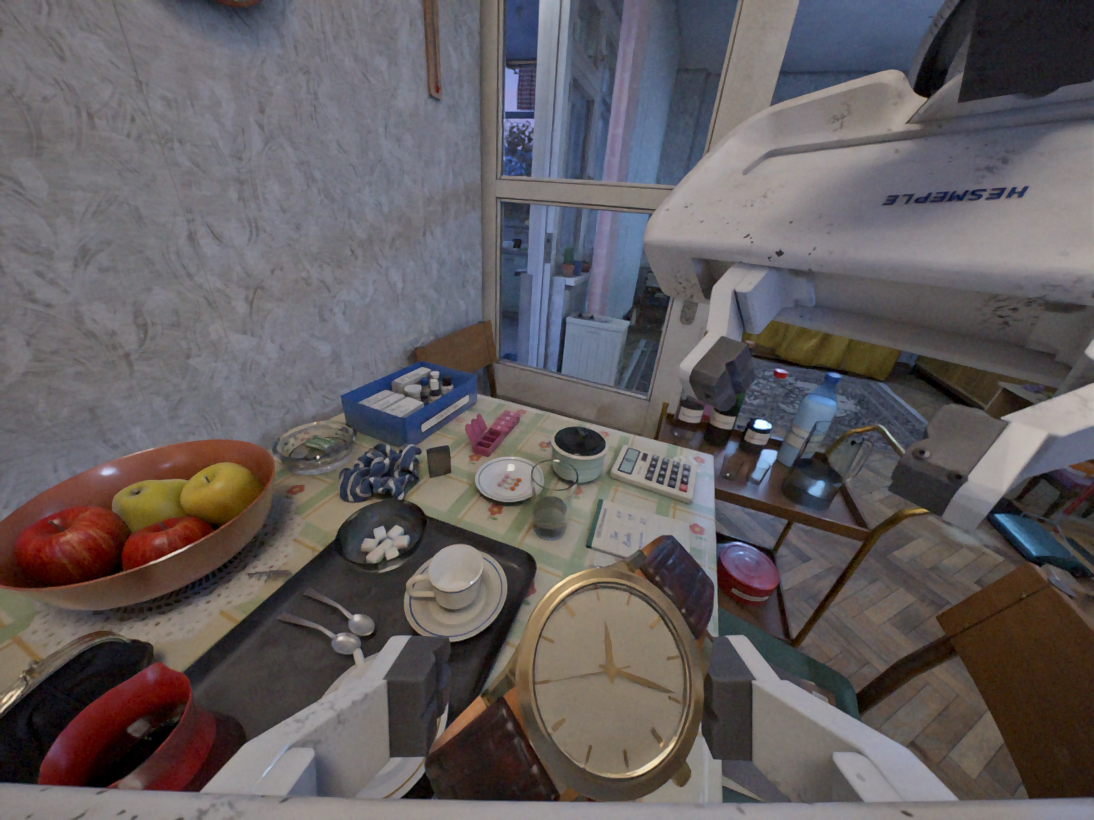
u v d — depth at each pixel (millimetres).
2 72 355
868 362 3450
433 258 1028
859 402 2989
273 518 522
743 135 148
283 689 341
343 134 700
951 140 101
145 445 534
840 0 2298
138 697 264
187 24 468
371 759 73
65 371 444
